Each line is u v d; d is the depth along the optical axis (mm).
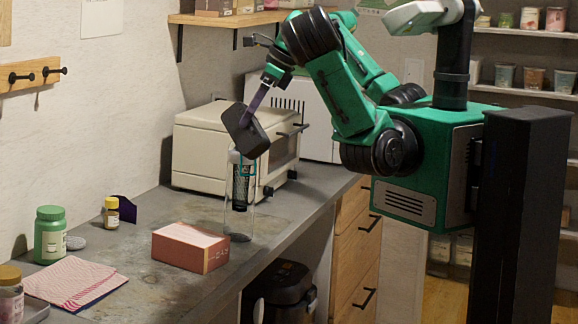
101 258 1767
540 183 1370
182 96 2464
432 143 1430
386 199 1516
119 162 2147
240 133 1716
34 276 1622
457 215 1442
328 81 1382
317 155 2672
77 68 1922
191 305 1541
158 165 2359
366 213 2817
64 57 1868
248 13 2470
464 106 1510
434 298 3746
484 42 4032
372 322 3098
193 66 2517
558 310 3661
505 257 1363
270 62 1692
